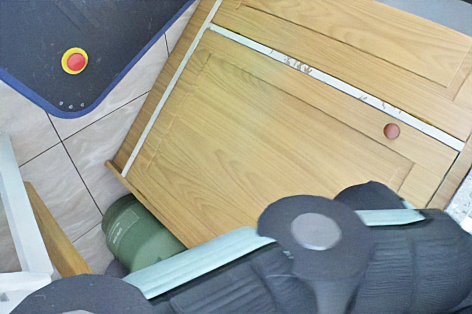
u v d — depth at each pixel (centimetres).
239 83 87.3
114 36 59.7
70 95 59.3
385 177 66.8
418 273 5.6
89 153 101.7
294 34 81.3
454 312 6.1
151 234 108.7
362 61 72.2
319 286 5.1
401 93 67.3
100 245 127.4
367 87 70.9
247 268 5.1
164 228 111.2
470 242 6.0
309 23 80.0
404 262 5.6
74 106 61.1
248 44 87.7
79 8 52.1
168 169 94.6
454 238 5.9
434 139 63.0
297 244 5.7
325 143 74.0
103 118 99.0
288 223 6.1
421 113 64.8
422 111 64.8
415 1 35.1
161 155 96.7
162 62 104.6
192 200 89.1
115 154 109.9
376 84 70.1
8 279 49.6
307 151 75.7
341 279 5.1
